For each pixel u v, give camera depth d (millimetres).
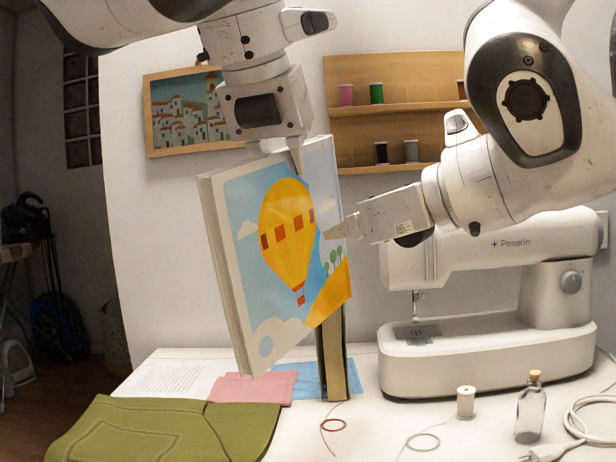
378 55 893
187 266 993
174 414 669
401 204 432
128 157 973
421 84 893
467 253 692
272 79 441
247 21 394
